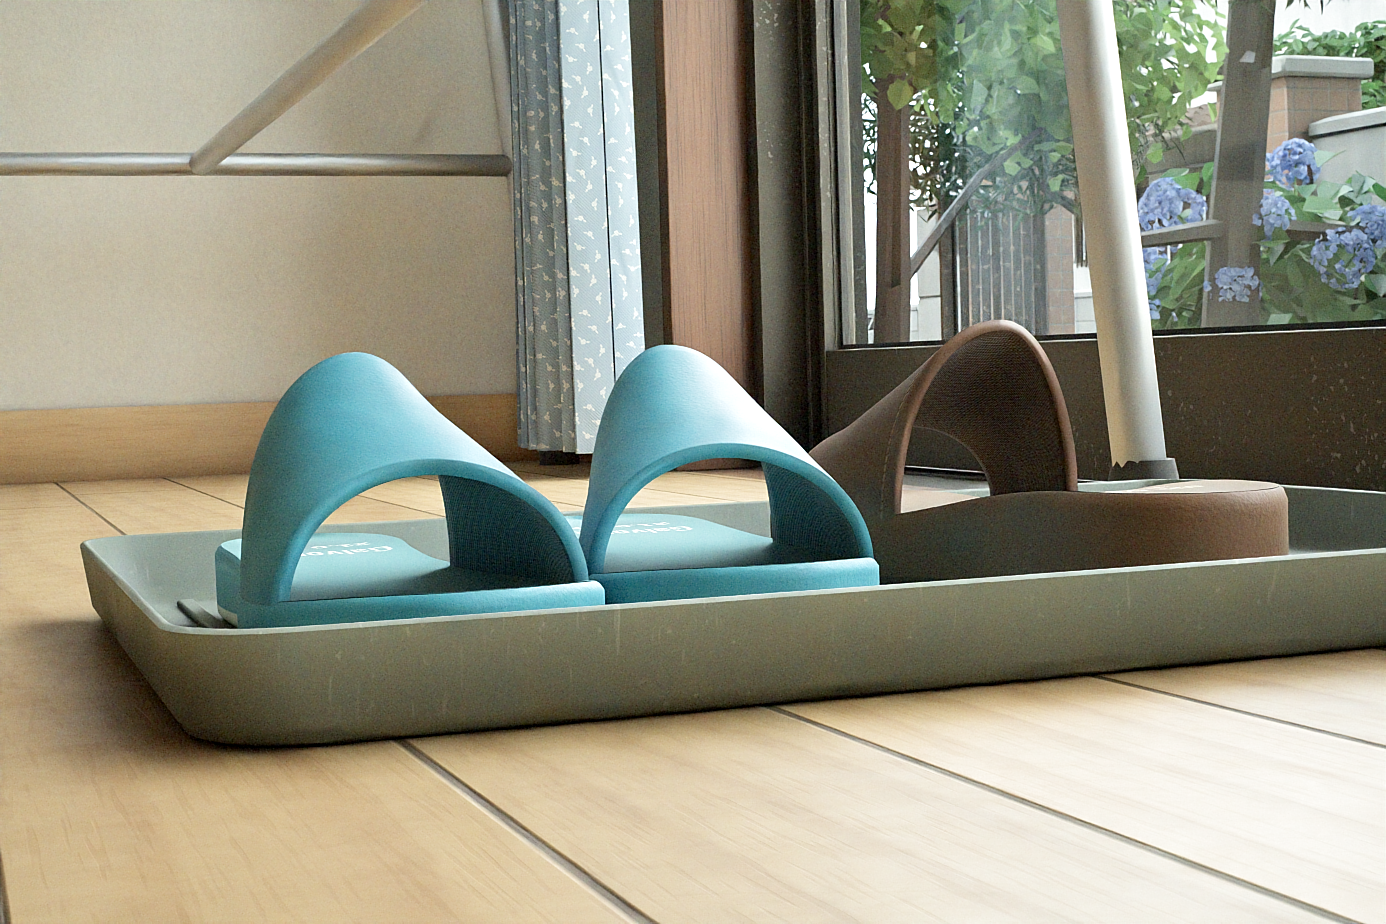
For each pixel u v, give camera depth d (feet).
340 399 1.849
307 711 1.469
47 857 1.163
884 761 1.378
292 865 1.130
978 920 0.979
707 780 1.332
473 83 6.093
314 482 1.732
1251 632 1.750
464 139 6.090
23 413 5.659
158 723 1.614
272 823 1.239
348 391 1.862
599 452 1.998
